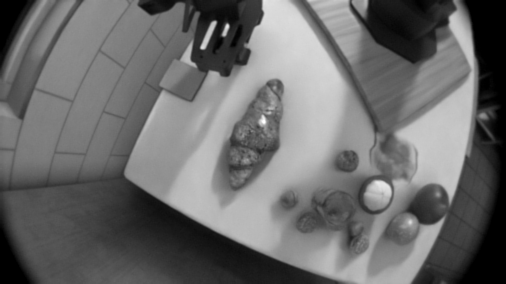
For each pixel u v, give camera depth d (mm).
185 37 590
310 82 343
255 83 346
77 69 294
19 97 206
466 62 316
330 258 322
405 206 321
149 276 256
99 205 355
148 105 595
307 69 345
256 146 297
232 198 335
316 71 344
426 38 315
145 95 555
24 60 210
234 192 336
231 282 345
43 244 170
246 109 321
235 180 309
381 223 322
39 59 208
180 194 339
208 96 347
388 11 290
